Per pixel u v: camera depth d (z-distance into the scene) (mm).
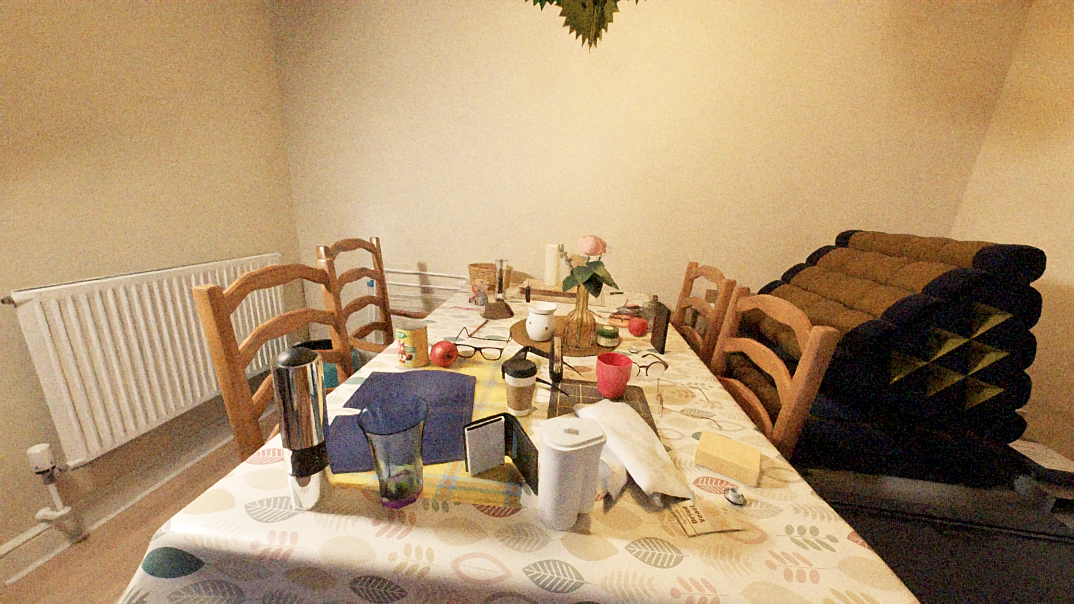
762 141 1654
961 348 840
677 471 607
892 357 898
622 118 1701
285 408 447
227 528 456
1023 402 856
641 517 512
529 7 1632
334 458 584
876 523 915
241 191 1710
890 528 913
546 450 460
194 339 1486
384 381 831
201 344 1516
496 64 1709
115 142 1243
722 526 500
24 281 1068
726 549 471
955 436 960
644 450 604
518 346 1086
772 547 476
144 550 1202
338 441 625
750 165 1685
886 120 1574
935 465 924
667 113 1672
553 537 472
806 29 1527
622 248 1855
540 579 422
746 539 487
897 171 1618
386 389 798
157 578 435
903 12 1473
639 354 1082
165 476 1481
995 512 865
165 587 435
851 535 494
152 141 1347
